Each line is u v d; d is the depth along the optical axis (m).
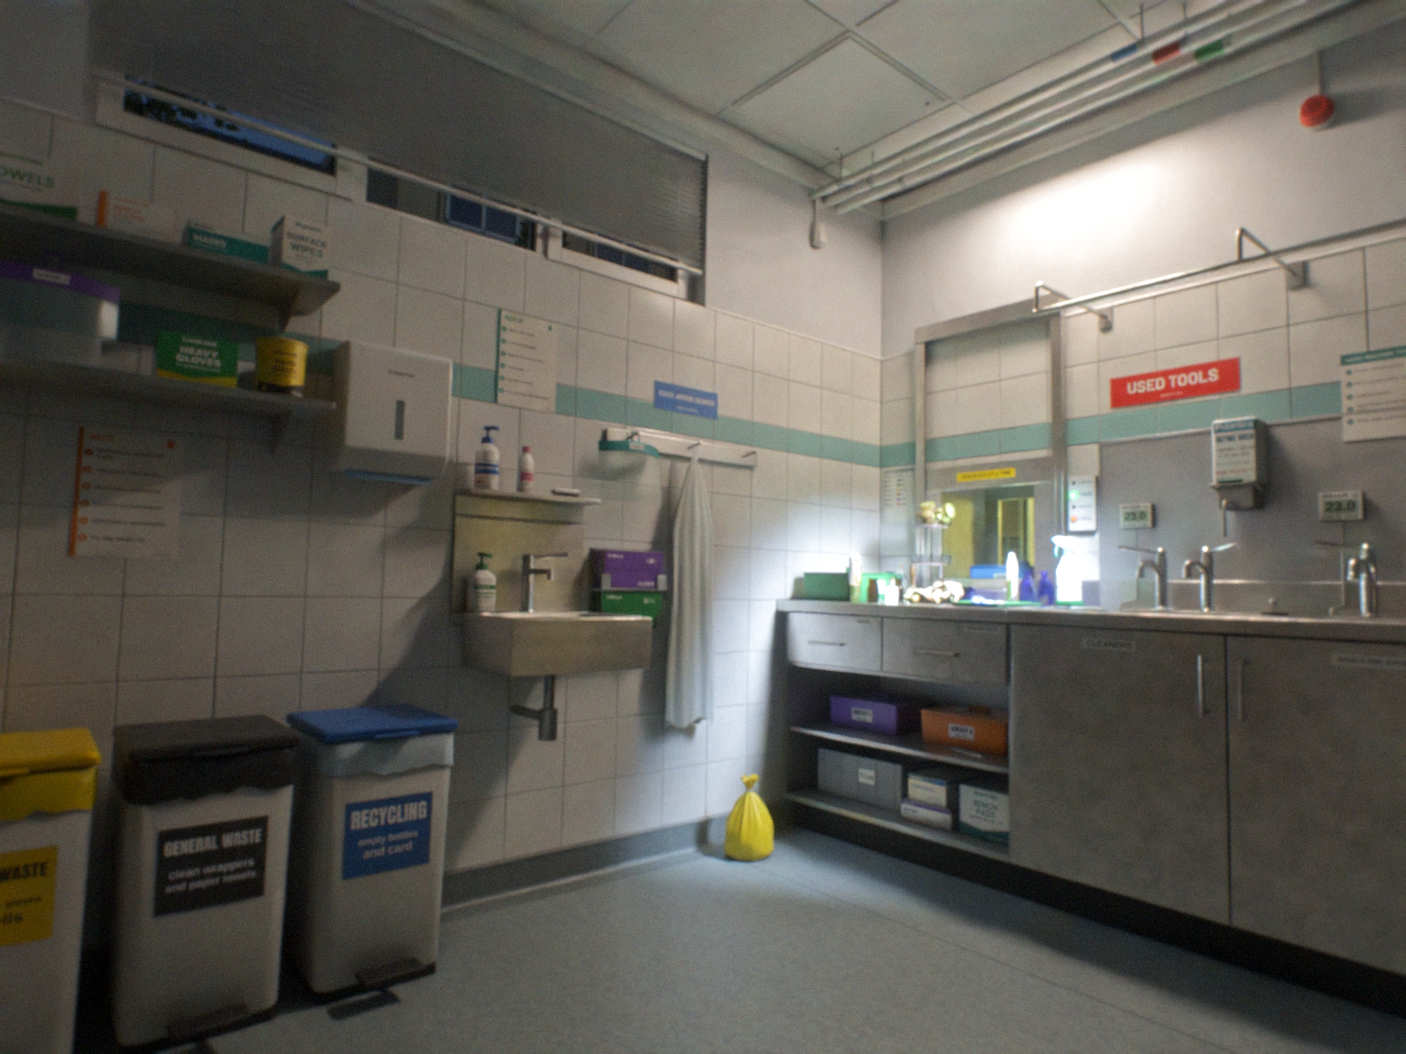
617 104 2.917
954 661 2.728
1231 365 2.708
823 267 3.591
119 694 1.926
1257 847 2.043
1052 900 2.508
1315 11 2.319
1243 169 2.716
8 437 1.814
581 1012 1.845
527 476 2.553
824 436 3.550
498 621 2.205
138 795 1.625
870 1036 1.769
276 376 2.006
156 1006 1.635
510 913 2.389
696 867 2.814
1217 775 2.121
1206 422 2.758
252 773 1.751
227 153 2.173
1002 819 2.678
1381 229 2.015
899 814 3.011
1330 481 2.485
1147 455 2.897
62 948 1.542
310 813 1.909
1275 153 2.647
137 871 1.623
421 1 2.444
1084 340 3.094
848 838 3.115
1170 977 2.063
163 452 2.000
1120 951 2.210
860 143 3.356
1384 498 2.383
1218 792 2.117
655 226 3.034
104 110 2.001
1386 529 2.376
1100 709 2.358
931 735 2.998
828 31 2.687
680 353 3.059
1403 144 2.396
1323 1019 1.864
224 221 2.106
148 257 1.852
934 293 3.619
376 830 1.917
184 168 2.052
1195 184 2.827
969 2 2.538
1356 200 2.476
